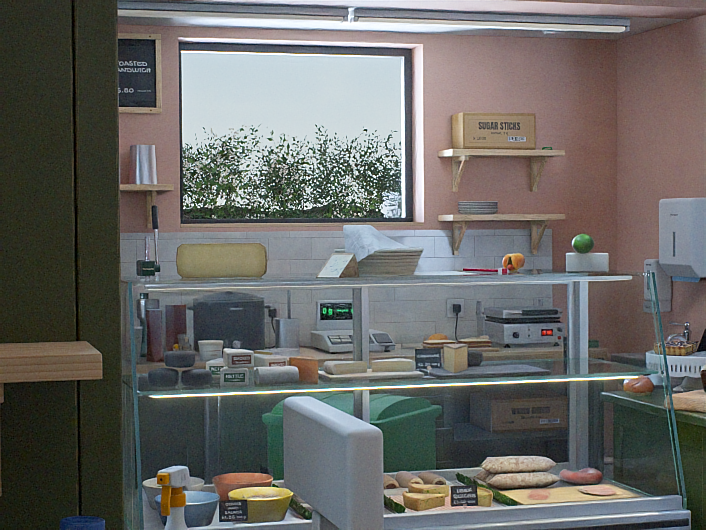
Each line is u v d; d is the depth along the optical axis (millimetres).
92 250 1611
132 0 5552
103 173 1612
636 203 6679
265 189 11098
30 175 1590
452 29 6452
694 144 6148
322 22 5829
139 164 6061
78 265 1608
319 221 6630
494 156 6596
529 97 6733
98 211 1612
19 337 1591
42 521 1603
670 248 6103
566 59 6780
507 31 6532
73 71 1612
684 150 6233
